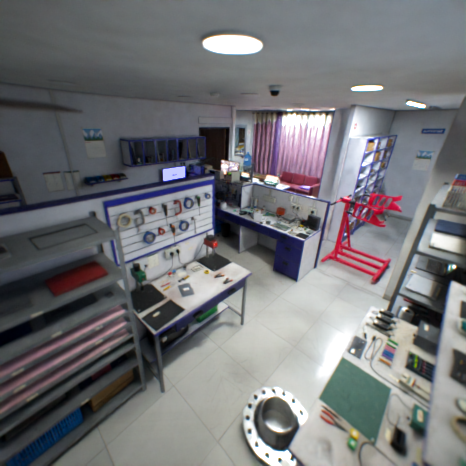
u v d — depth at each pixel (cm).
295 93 261.1
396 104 395.6
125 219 203.4
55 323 156.1
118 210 196.6
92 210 183.9
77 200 174.1
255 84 201.4
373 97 284.9
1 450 157.8
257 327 297.0
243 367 248.9
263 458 179.1
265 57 111.6
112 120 399.1
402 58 111.0
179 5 63.4
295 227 378.8
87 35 92.7
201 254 289.8
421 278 231.0
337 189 471.8
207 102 488.7
